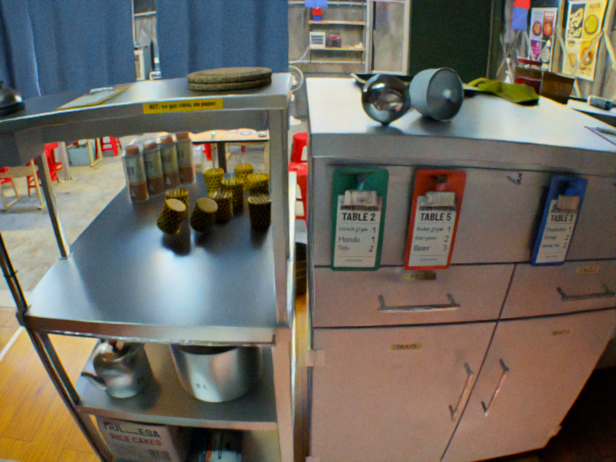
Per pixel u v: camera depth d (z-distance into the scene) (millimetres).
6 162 616
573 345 868
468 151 621
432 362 865
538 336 843
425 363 866
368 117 710
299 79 6141
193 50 1570
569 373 923
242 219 1211
